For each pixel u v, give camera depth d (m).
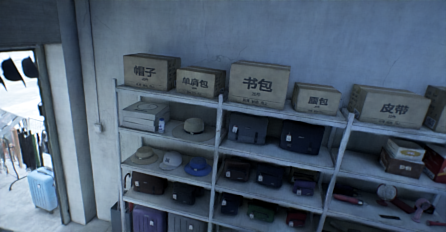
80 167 2.893
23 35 2.023
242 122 2.064
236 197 2.291
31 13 2.057
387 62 1.923
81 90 2.721
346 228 2.328
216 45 2.190
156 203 2.410
